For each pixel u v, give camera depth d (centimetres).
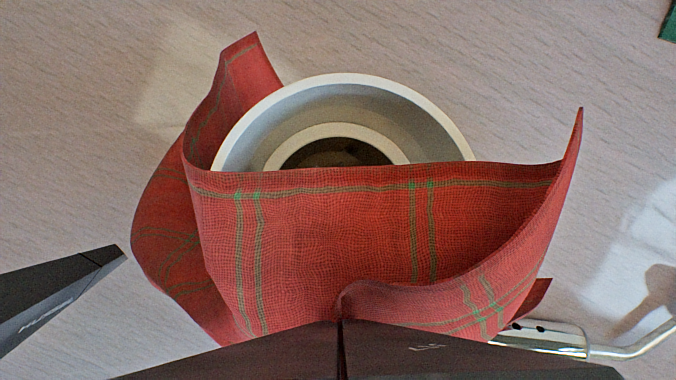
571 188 32.9
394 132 19.2
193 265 21.4
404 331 9.2
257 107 14.1
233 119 22.9
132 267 31.7
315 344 7.7
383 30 31.9
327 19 31.7
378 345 7.2
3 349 16.6
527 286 13.1
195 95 31.5
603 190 33.0
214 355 6.8
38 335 31.5
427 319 13.0
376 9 31.8
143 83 31.3
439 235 14.2
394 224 14.1
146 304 31.8
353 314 13.8
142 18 31.1
